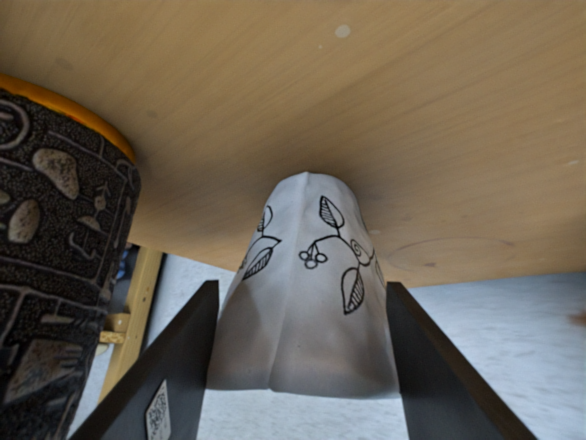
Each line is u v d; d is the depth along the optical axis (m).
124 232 0.126
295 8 0.081
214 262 0.285
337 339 0.093
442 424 0.067
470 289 0.321
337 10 0.081
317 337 0.093
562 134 0.118
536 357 0.274
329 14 0.082
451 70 0.095
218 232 0.219
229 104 0.111
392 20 0.082
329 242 0.118
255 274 0.118
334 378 0.085
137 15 0.085
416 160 0.135
